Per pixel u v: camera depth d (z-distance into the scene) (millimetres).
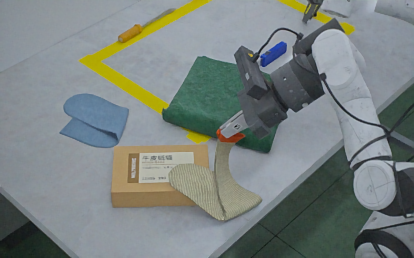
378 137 1065
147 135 1396
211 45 1643
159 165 1269
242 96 1214
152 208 1248
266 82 1160
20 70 1544
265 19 1738
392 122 2638
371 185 1010
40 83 1511
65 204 1248
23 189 1272
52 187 1279
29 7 1505
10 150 1349
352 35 1696
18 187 1276
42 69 1549
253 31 1695
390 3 1358
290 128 1427
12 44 1521
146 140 1384
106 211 1239
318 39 1120
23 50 1556
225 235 1207
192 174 1247
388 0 1357
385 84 1551
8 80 1515
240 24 1716
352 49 1106
